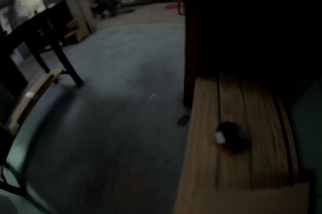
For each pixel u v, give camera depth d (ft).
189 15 1.225
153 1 12.377
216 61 1.841
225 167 1.093
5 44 0.992
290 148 1.052
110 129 2.410
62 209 1.358
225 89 1.735
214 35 1.514
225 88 1.747
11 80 3.421
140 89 3.048
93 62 4.278
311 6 0.506
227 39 1.501
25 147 2.147
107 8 9.465
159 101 2.756
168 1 12.183
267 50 1.399
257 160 1.072
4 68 2.836
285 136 1.154
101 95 3.060
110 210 1.463
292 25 0.952
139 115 2.569
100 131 2.394
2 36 0.858
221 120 1.432
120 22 7.767
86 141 2.263
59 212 1.305
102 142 2.236
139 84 3.168
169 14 7.761
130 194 1.638
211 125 1.405
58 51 2.429
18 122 1.833
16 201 1.083
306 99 1.086
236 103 1.562
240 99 1.597
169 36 4.972
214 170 1.091
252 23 1.201
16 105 3.428
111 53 4.525
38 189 1.510
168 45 4.411
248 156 1.119
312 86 0.967
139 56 4.081
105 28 7.339
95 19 11.146
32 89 2.494
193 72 1.900
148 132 2.311
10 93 3.140
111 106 2.792
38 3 6.938
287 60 1.230
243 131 1.188
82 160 2.007
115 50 4.651
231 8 1.153
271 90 1.646
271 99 1.538
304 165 0.896
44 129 2.509
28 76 5.048
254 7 1.032
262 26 1.174
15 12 1.086
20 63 8.416
